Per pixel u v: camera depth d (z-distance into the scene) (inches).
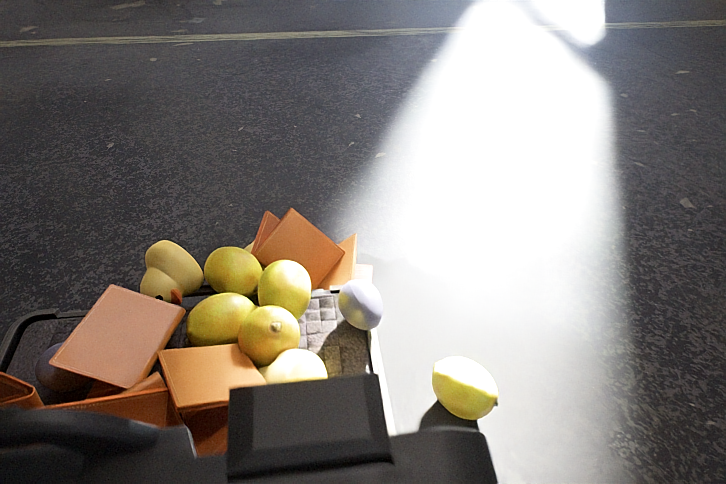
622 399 28.73
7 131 48.72
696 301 34.31
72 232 38.24
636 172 45.61
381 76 59.31
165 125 50.11
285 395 9.79
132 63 60.64
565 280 35.53
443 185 43.58
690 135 50.63
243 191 42.41
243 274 28.35
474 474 9.38
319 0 79.07
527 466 25.79
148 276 27.95
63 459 9.30
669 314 33.42
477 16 75.07
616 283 35.41
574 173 45.30
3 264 35.63
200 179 43.55
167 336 24.55
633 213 41.23
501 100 55.42
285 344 23.52
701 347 31.50
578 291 34.78
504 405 28.29
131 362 23.03
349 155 46.76
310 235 32.10
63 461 9.28
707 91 58.03
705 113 54.11
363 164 45.72
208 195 41.92
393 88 57.06
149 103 53.38
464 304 33.72
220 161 45.63
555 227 39.74
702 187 44.10
